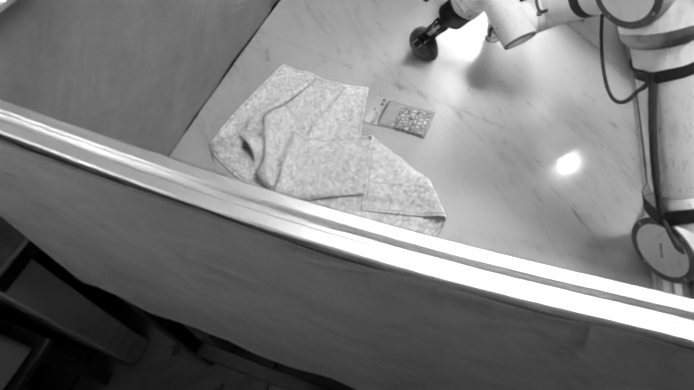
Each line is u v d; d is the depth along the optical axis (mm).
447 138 1073
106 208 386
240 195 332
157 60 897
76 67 689
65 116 688
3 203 537
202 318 655
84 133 360
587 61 1276
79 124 721
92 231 469
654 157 632
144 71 859
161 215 352
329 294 361
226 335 698
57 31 638
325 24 1341
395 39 1307
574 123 1116
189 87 1036
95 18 708
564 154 1050
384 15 1380
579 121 1121
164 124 963
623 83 1220
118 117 817
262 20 1330
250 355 1424
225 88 1154
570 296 287
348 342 465
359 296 343
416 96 1160
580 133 1095
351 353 501
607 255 877
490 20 1011
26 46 591
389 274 297
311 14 1371
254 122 1049
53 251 676
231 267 399
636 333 277
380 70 1219
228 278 429
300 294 391
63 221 492
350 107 1122
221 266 406
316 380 1382
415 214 926
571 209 950
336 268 312
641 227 709
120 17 762
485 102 1155
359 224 319
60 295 995
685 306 281
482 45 1304
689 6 580
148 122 910
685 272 650
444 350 399
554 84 1207
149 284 586
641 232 712
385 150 1016
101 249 528
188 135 1047
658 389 326
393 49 1277
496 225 922
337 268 311
